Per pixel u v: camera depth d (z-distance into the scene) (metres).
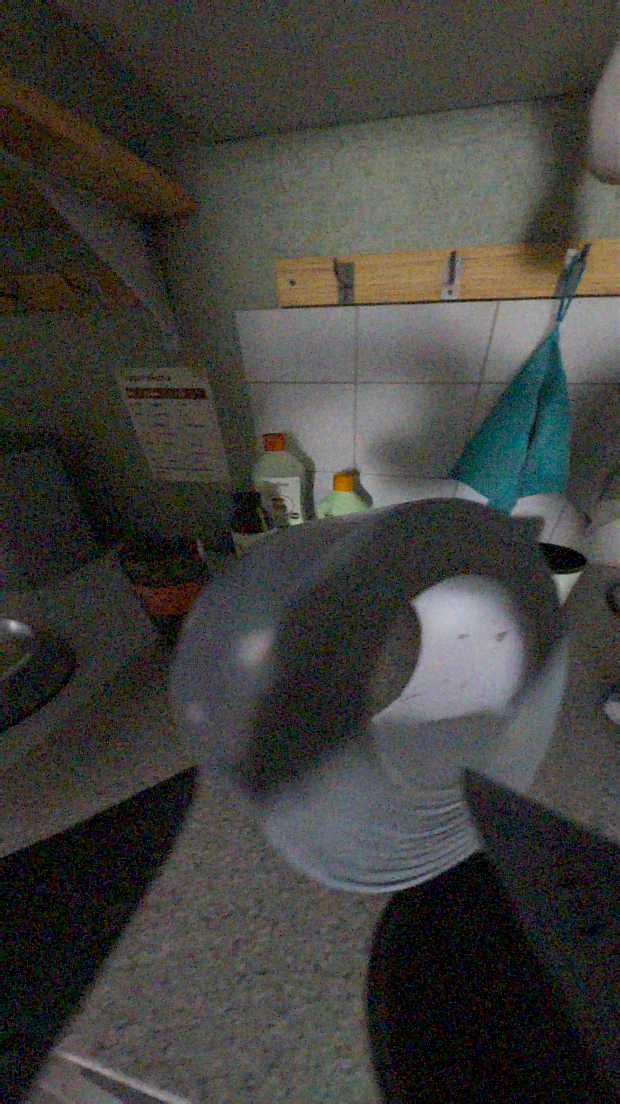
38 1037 0.054
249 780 0.066
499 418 0.436
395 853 0.088
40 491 0.747
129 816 0.074
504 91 0.300
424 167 0.347
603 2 0.228
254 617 0.076
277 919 0.203
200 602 0.104
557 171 0.332
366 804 0.082
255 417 0.538
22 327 0.531
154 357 0.519
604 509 0.512
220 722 0.075
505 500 0.467
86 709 0.330
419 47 0.259
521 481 0.451
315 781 0.074
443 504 0.100
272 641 0.069
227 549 0.743
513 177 0.340
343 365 0.467
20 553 0.606
